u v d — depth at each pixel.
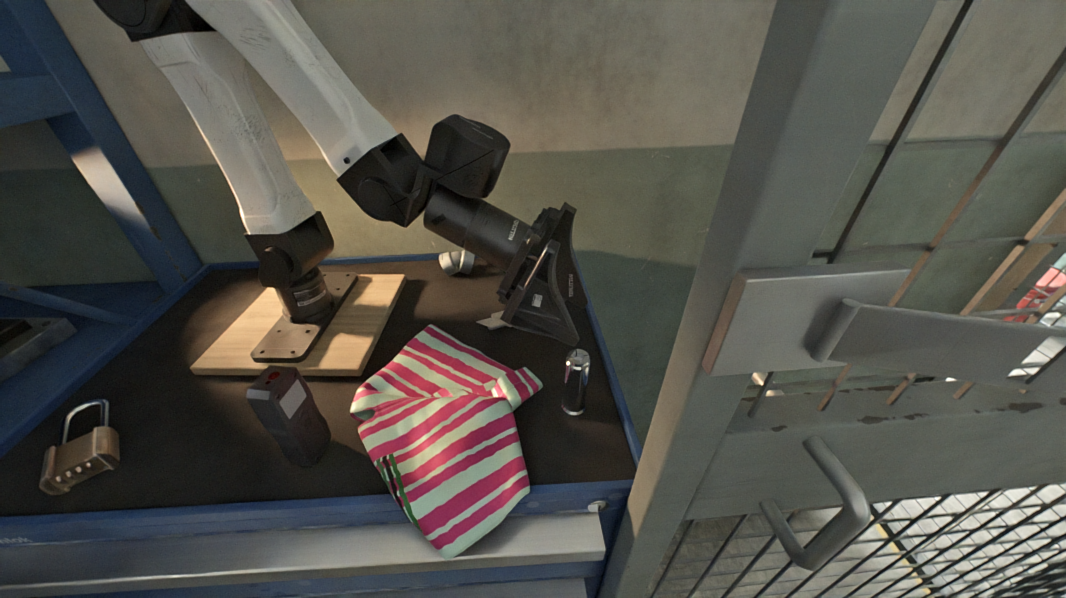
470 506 0.341
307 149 0.603
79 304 0.519
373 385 0.458
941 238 0.184
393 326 0.562
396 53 0.534
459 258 0.648
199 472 0.385
